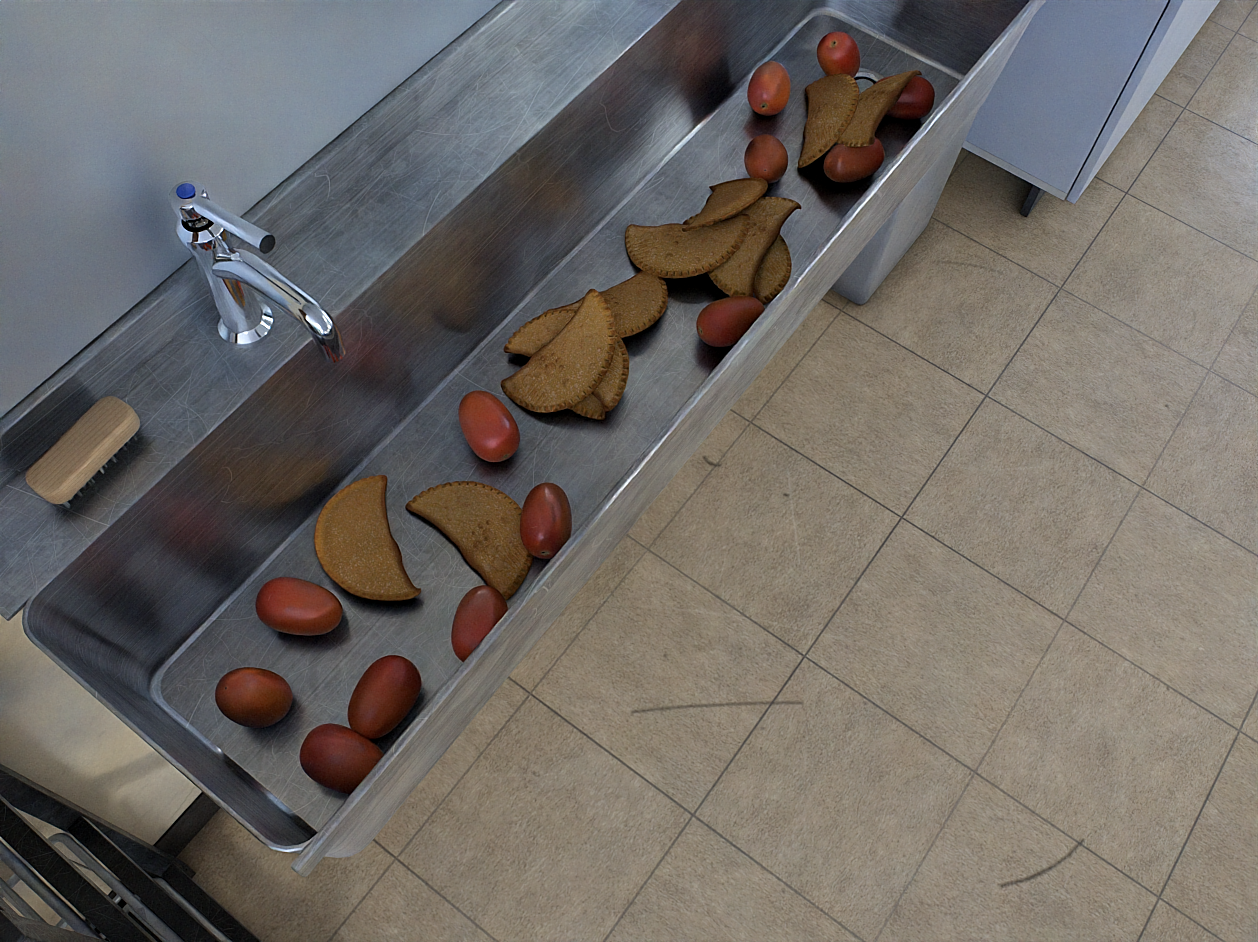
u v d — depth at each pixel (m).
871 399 1.961
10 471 0.880
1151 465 1.915
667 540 1.820
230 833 1.581
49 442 0.899
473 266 1.109
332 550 1.043
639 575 1.789
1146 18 1.715
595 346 1.116
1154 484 1.898
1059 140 1.973
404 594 1.034
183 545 0.956
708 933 1.539
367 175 1.050
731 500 1.858
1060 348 2.026
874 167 1.288
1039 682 1.725
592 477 1.117
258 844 1.576
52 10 0.703
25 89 0.718
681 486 1.868
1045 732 1.688
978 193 2.197
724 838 1.600
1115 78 1.820
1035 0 1.194
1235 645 1.764
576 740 1.661
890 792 1.638
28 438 0.877
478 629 0.984
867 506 1.861
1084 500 1.879
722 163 1.320
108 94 0.774
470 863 1.573
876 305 2.058
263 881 1.552
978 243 2.136
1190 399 1.983
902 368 1.994
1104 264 2.122
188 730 0.981
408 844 1.583
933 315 2.052
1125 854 1.606
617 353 1.140
